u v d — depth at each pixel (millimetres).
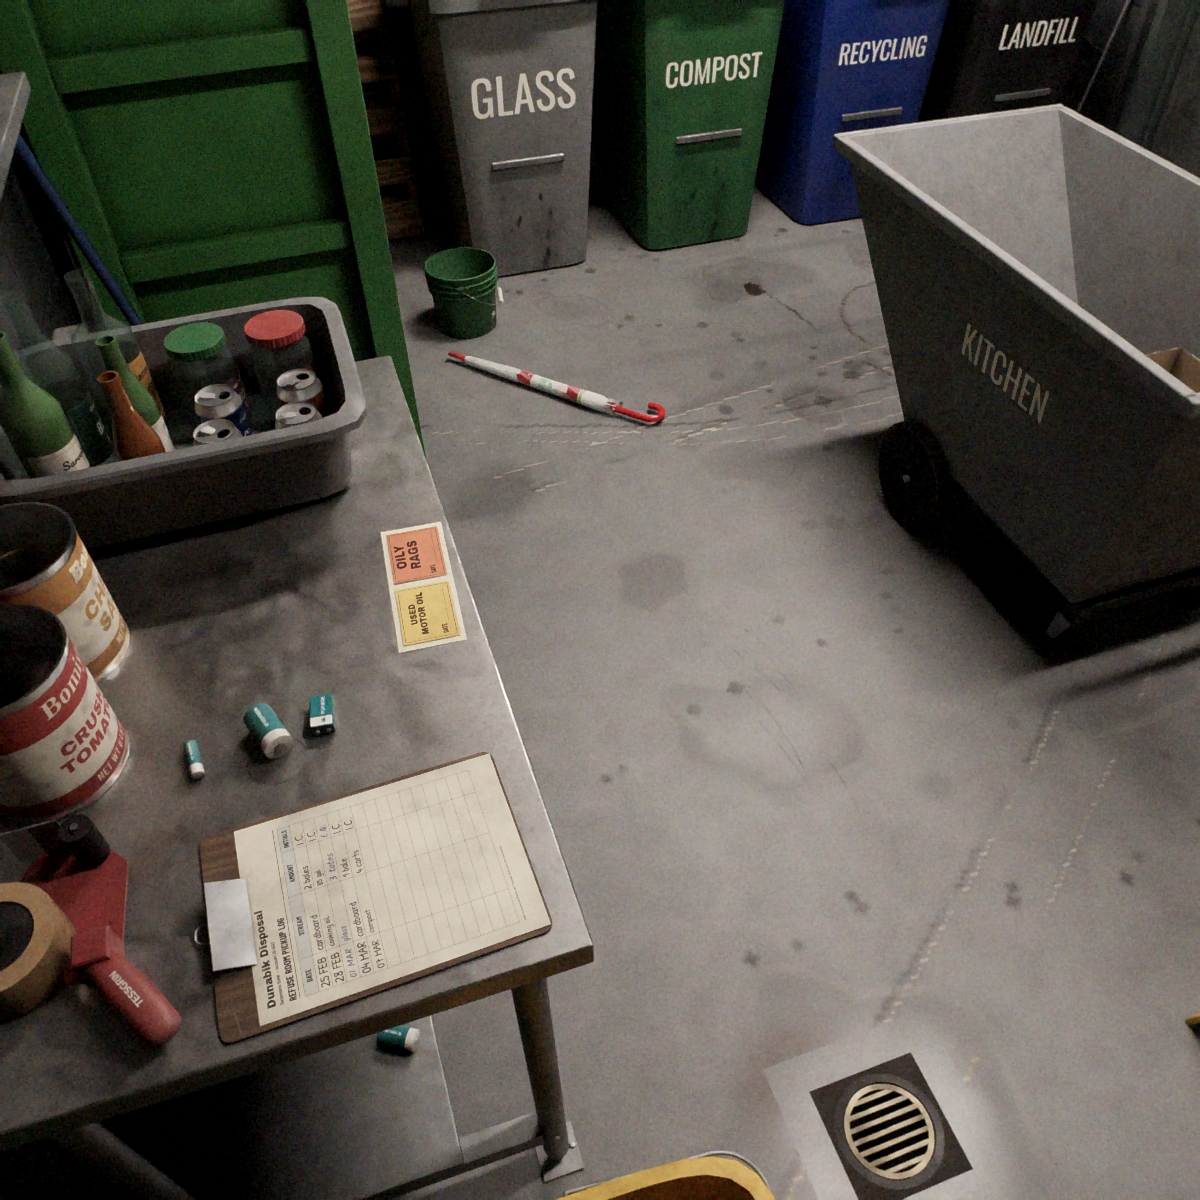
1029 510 2169
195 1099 1462
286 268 2266
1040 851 1967
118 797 1049
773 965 1810
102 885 973
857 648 2358
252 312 1485
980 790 2072
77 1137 977
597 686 2286
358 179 2124
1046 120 2580
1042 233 2612
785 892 1914
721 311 3491
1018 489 2186
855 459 2878
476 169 3352
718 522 2688
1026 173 2581
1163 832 1993
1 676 1056
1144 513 1900
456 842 1003
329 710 1108
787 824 2021
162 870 987
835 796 2067
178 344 1390
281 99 2018
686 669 2319
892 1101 1642
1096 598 2133
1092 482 1942
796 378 3183
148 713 1129
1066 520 2055
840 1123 1617
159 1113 1447
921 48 3545
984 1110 1626
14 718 923
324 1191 1373
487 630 2415
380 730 1109
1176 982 1772
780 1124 1617
